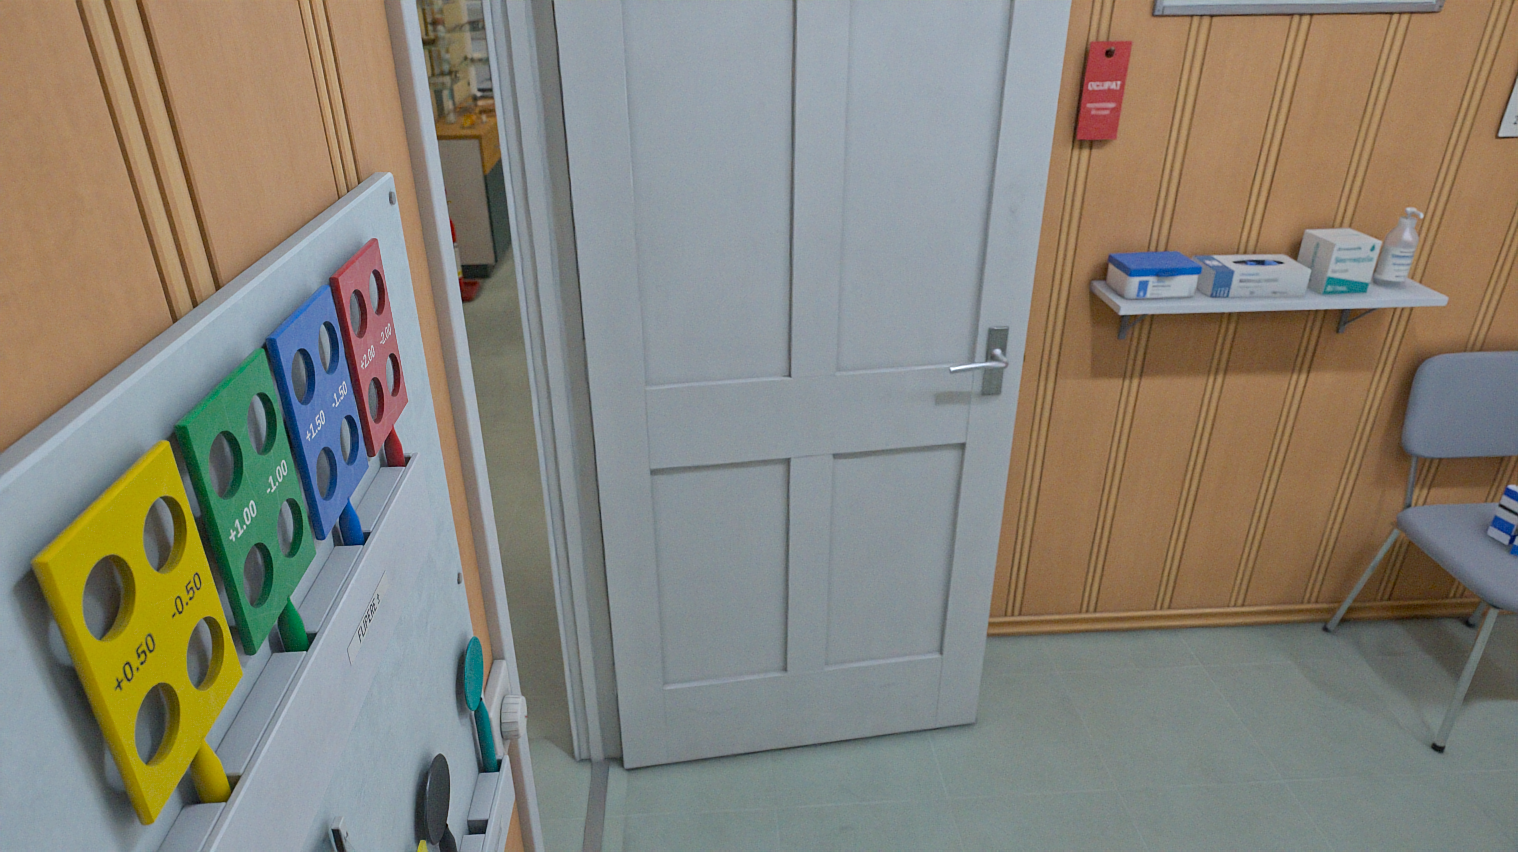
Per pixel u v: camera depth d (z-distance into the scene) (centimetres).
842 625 222.1
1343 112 212.8
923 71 168.4
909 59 167.1
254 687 43.8
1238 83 208.4
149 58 39.8
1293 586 273.2
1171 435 247.9
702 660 219.8
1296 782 225.7
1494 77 211.4
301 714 44.0
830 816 217.3
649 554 202.6
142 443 35.9
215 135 44.9
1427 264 230.7
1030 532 259.1
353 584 51.0
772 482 201.4
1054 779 226.6
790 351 188.4
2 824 28.3
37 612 30.0
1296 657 264.6
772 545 208.6
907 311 188.8
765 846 210.2
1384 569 272.6
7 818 28.5
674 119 165.0
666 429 190.0
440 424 81.6
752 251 177.9
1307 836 212.3
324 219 55.3
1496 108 214.6
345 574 51.5
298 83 54.6
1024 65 169.6
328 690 47.2
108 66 37.0
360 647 51.7
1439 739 233.2
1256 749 234.8
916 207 179.5
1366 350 240.2
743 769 229.6
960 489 208.8
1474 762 231.1
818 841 211.4
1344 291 217.2
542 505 336.6
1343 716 244.7
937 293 188.1
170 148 41.0
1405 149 217.5
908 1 162.8
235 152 46.8
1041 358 235.8
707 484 198.9
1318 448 252.5
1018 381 198.7
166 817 36.7
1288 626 276.4
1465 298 235.4
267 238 50.0
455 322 82.2
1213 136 213.3
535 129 164.2
